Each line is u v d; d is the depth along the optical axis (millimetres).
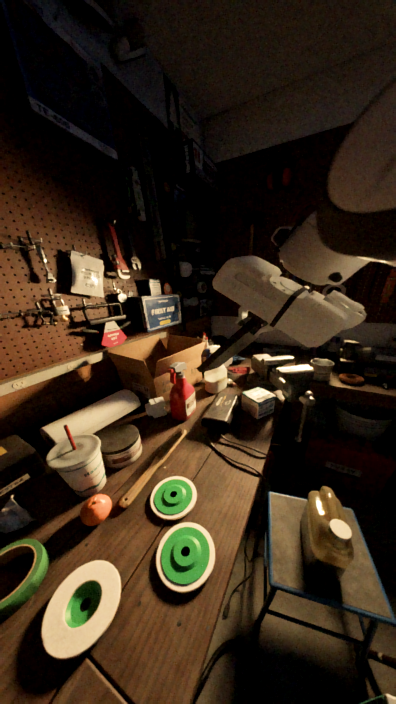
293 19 772
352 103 966
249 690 644
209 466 548
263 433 663
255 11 746
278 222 1263
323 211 114
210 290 1644
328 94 985
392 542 997
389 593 835
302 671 673
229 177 1273
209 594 322
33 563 364
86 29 655
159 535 399
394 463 1042
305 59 912
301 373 745
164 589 328
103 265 790
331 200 105
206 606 310
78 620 298
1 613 296
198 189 1248
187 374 930
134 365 766
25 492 491
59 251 677
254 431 673
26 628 294
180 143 1052
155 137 895
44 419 731
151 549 378
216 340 1721
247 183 1247
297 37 829
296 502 823
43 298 661
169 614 303
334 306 260
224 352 413
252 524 1075
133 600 318
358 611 550
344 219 103
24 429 682
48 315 683
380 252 104
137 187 852
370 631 596
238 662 692
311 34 820
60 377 754
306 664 685
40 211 615
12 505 442
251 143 1180
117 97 752
